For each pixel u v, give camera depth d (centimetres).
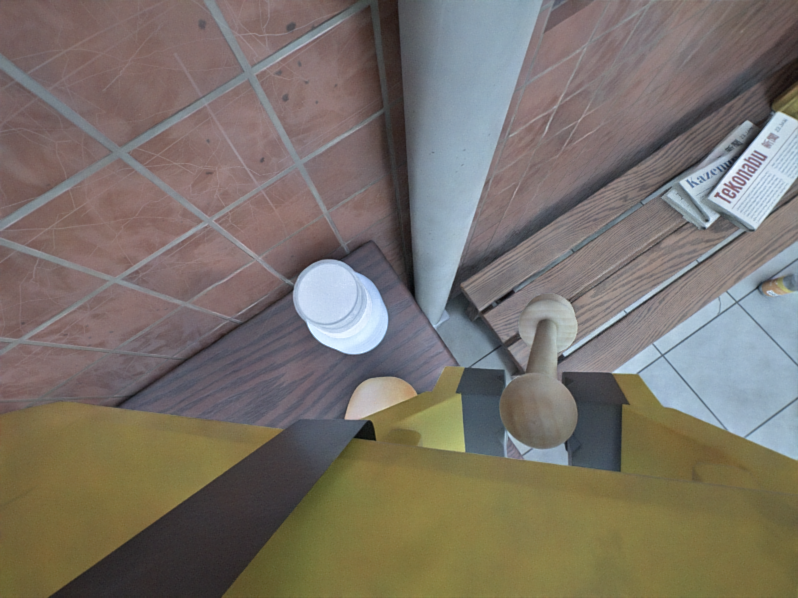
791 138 73.9
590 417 6.5
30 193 16.5
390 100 24.9
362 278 32.9
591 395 6.7
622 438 6.3
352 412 33.6
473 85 16.6
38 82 13.4
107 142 16.6
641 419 5.9
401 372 38.1
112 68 14.3
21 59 12.6
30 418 6.2
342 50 19.5
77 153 16.2
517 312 76.9
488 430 7.3
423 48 15.7
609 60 39.1
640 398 6.4
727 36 55.6
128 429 5.4
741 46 65.0
